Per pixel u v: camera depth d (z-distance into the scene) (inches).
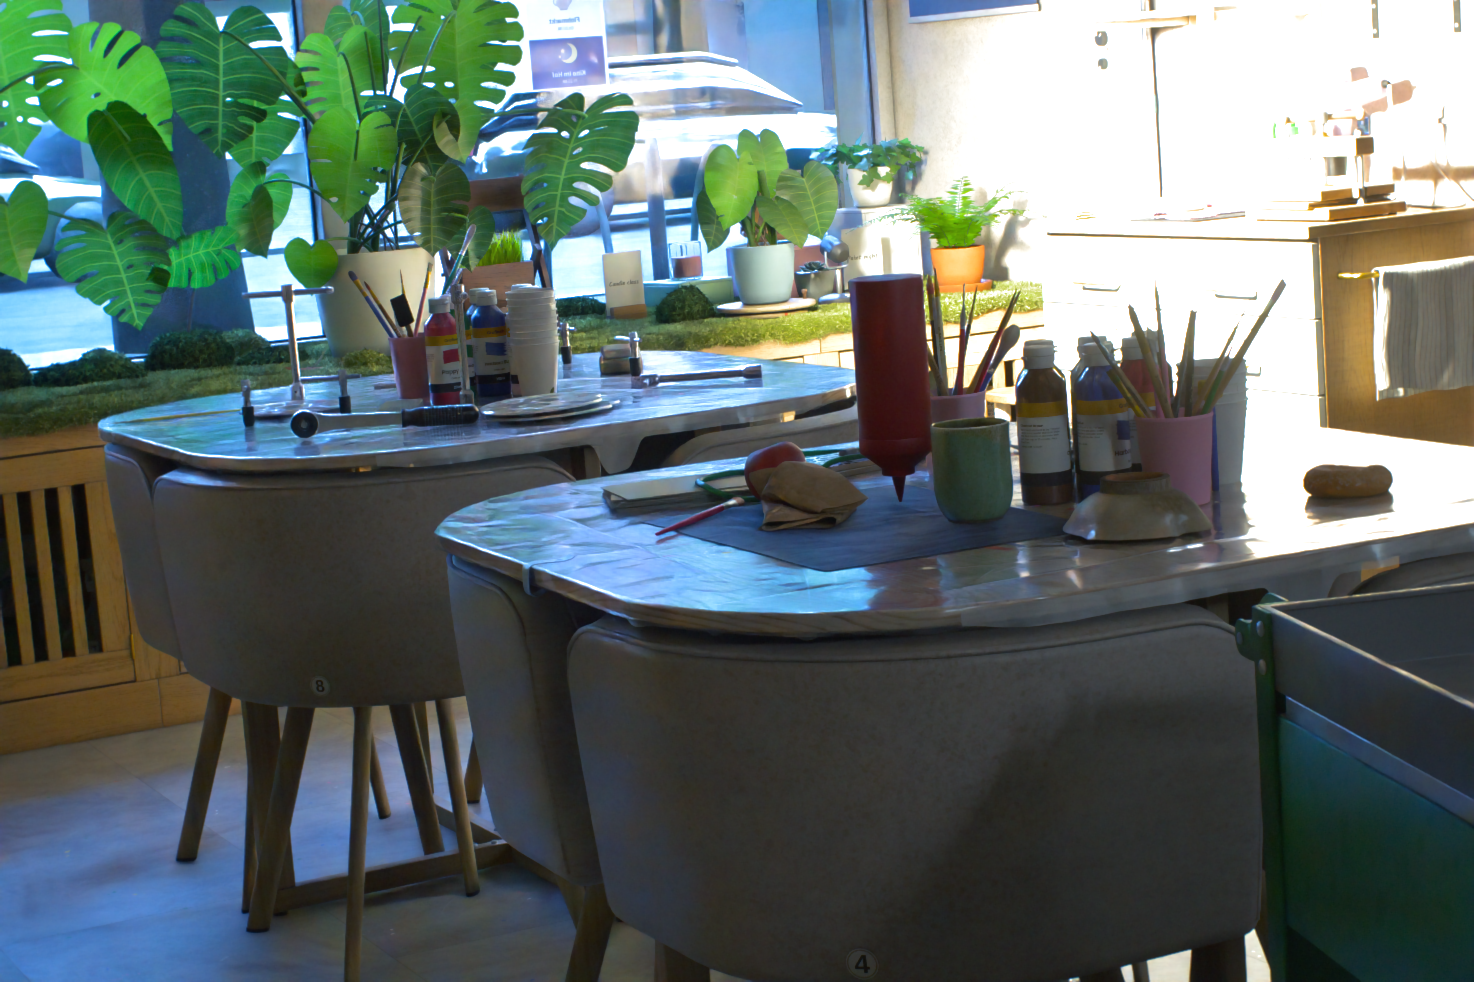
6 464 216.58
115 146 238.13
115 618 221.62
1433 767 73.20
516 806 117.66
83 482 219.42
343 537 149.28
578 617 129.11
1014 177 271.05
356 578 149.72
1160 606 98.24
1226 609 103.77
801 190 254.17
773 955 99.22
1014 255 272.90
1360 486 110.11
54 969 161.93
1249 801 99.91
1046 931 97.19
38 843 190.84
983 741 95.17
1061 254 234.86
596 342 238.72
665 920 104.08
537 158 250.88
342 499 148.92
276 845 164.88
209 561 153.85
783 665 96.06
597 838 108.32
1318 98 222.09
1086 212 234.15
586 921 128.04
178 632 162.21
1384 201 209.80
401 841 184.14
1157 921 99.08
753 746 97.23
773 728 96.62
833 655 95.31
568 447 193.71
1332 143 209.21
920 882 96.33
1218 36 239.64
